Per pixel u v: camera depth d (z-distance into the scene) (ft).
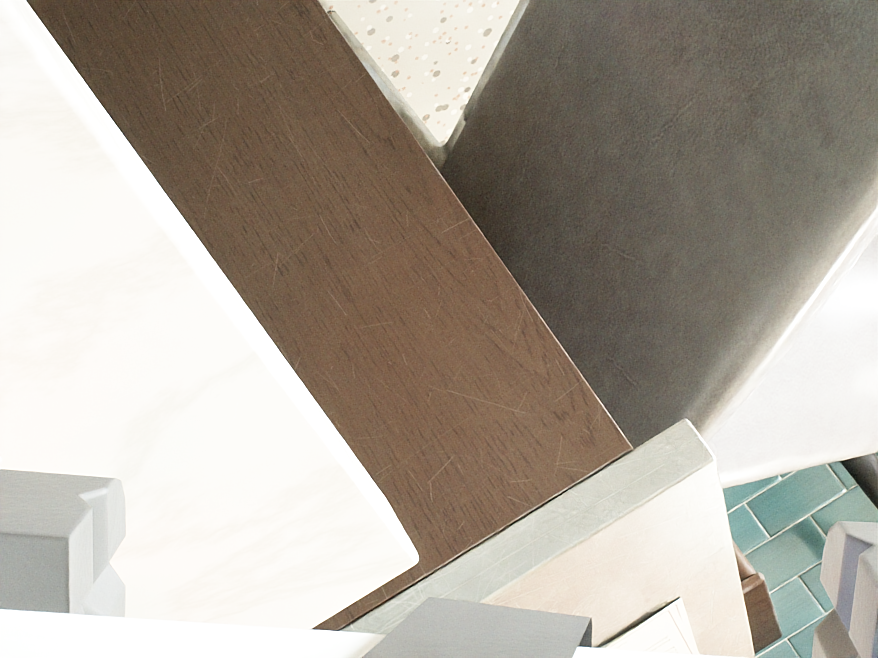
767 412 4.941
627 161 4.601
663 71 4.453
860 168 3.952
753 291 4.268
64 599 0.366
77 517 0.376
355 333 3.518
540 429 3.296
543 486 3.233
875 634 0.359
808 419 5.055
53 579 0.365
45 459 1.660
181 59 4.037
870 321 5.180
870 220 4.019
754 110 4.198
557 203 4.869
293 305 3.594
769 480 11.321
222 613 2.138
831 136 4.007
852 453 5.321
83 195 1.384
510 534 3.201
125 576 1.932
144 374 1.631
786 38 4.087
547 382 3.344
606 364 4.761
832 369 5.074
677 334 4.512
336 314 3.555
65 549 0.363
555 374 3.349
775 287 4.210
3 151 1.298
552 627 0.245
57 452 1.661
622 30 4.576
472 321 3.460
